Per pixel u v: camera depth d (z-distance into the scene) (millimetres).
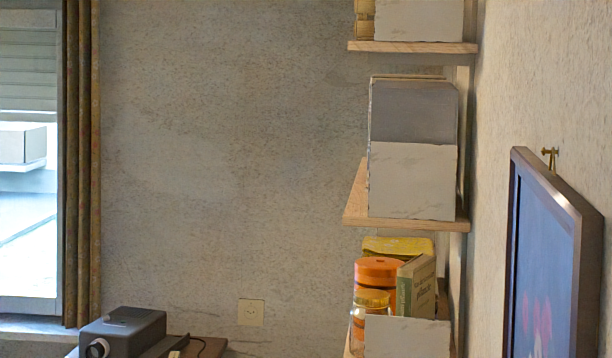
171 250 3087
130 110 3062
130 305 3126
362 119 2952
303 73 2966
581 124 652
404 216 1559
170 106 3040
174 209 3072
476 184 1502
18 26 3099
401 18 1529
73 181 2977
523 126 955
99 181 2973
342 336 3029
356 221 1570
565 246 654
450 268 2139
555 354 682
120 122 3070
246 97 3000
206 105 3022
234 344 3085
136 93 3053
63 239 3016
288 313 3048
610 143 561
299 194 3005
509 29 1116
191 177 3053
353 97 2950
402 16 1528
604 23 591
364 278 1820
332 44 2943
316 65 2957
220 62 3002
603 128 582
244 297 3065
